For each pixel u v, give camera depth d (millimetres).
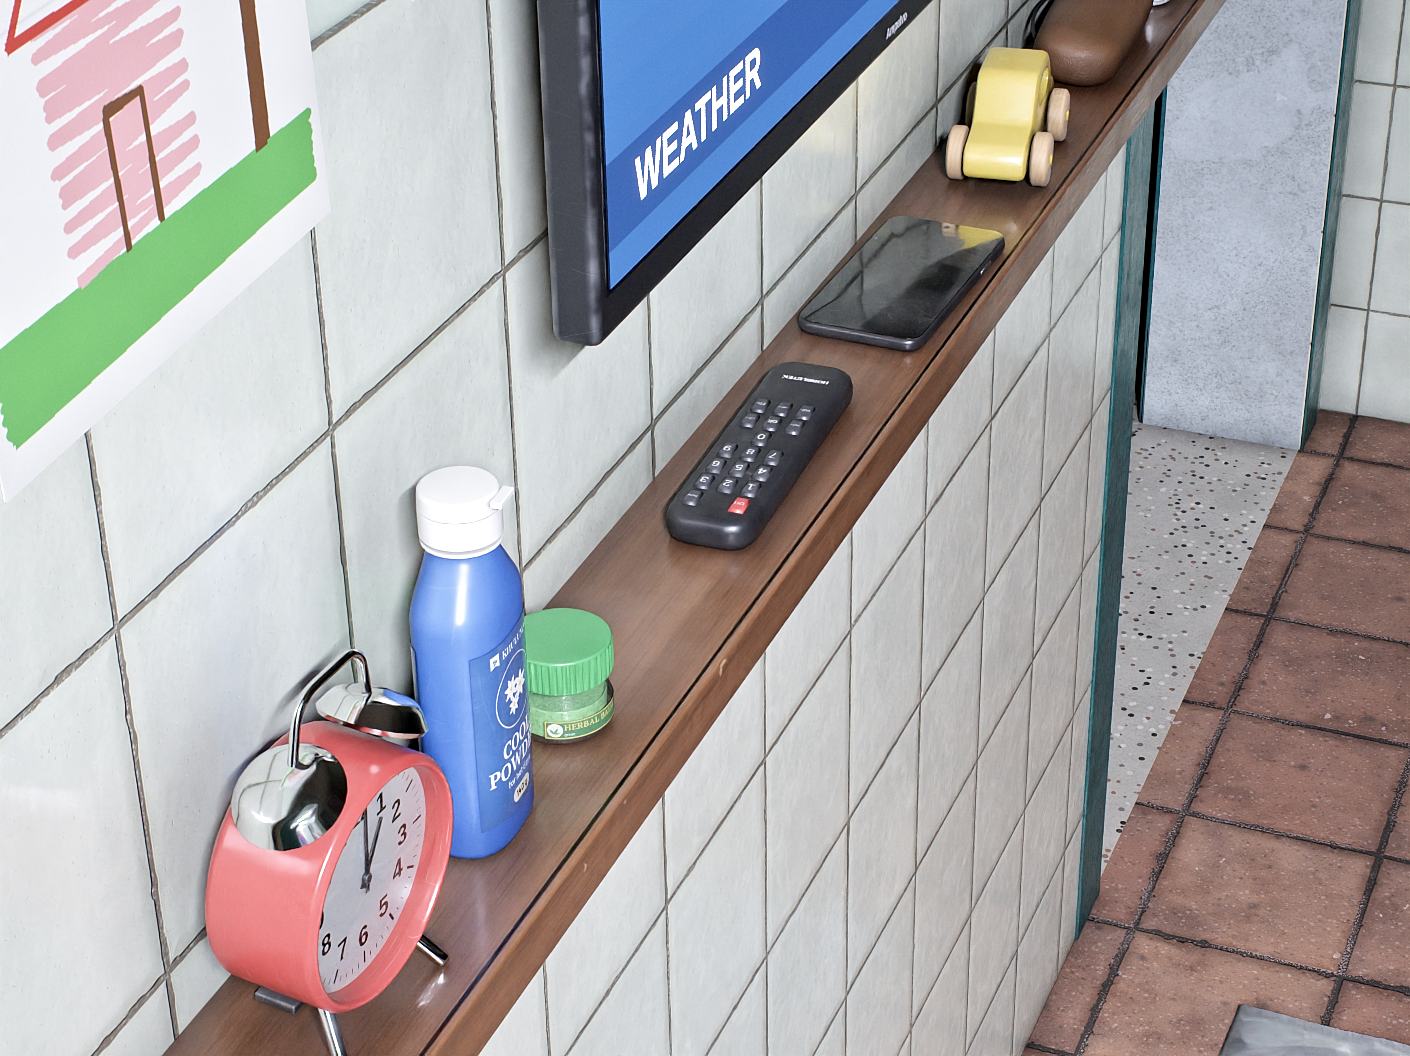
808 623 1677
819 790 1764
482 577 1066
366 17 1026
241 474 1001
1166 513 3366
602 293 1104
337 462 1068
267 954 976
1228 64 3288
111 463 918
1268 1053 2519
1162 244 3432
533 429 1238
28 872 916
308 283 1021
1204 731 2969
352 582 1099
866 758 1854
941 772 2055
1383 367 3527
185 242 935
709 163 1186
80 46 857
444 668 1072
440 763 1096
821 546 1337
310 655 1076
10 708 889
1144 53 1882
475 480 1064
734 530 1317
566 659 1168
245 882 971
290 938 967
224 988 1055
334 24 1010
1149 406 3548
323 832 955
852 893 1883
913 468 1833
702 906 1585
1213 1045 2538
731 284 1443
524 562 1256
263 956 978
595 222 1086
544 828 1139
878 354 1502
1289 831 2814
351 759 988
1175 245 3426
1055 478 2231
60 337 875
